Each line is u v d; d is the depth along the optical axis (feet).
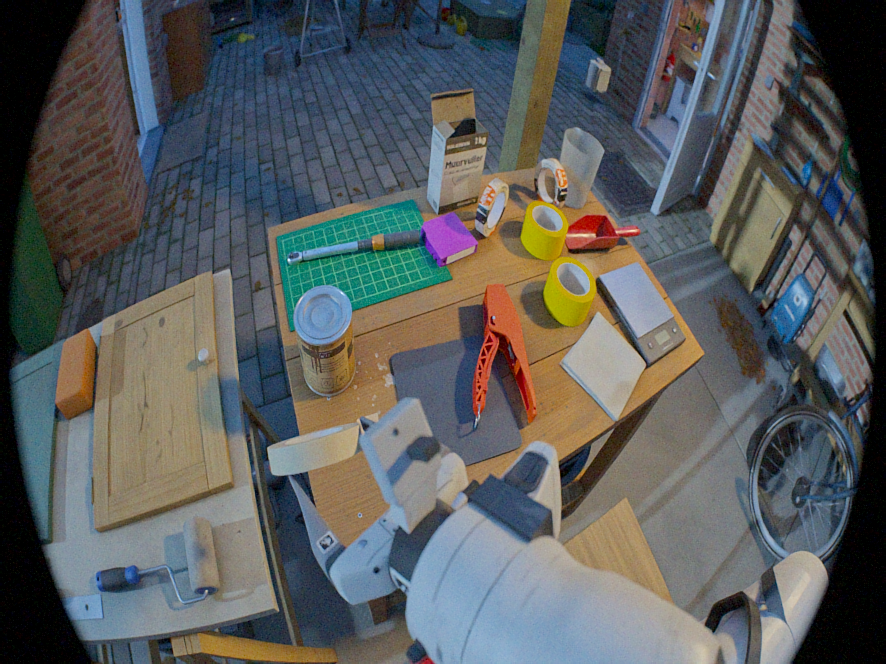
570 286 2.942
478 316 2.714
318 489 1.954
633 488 5.136
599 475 4.050
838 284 5.888
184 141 8.619
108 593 1.464
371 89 10.649
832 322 5.336
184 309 2.624
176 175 7.817
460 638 0.554
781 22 5.615
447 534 0.670
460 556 0.628
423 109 10.201
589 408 2.423
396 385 2.338
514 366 2.472
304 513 0.948
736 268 8.412
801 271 7.086
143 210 7.038
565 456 2.232
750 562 4.431
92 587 1.432
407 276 2.815
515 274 2.980
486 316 2.671
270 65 10.775
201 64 9.907
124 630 1.389
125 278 5.979
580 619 0.472
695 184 10.811
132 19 6.745
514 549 0.610
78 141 4.607
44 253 4.538
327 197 7.719
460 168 3.056
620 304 2.862
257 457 3.958
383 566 0.780
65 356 2.020
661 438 5.628
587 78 3.976
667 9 9.185
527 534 0.626
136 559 1.654
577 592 0.516
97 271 5.958
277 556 3.472
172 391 2.254
